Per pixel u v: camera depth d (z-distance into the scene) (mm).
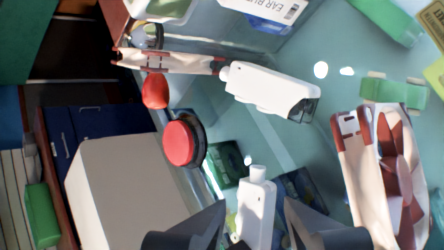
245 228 376
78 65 2644
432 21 220
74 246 1305
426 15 223
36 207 1428
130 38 506
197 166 468
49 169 1462
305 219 138
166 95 495
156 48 515
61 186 1452
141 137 1281
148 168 1223
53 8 1757
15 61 1935
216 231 160
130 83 2569
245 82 355
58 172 1485
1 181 1655
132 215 1076
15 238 1520
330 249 102
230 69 371
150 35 498
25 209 1655
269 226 369
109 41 2855
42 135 1537
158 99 483
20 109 2054
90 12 3057
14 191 1673
